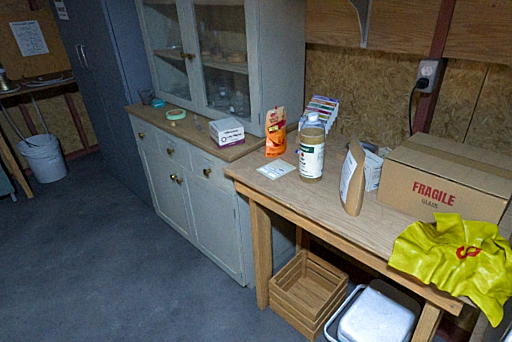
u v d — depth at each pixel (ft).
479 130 3.580
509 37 2.852
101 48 5.852
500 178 2.555
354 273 5.792
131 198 8.341
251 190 3.818
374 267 2.881
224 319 5.238
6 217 7.857
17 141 9.378
